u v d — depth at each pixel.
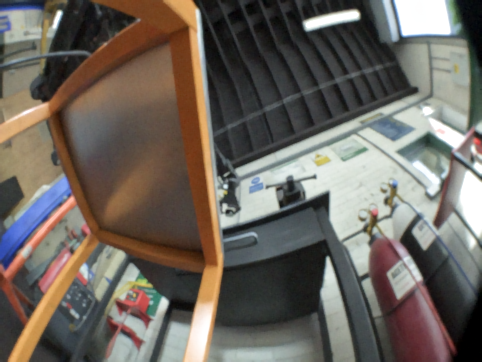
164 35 0.131
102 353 0.755
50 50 1.151
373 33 1.458
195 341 0.163
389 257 0.284
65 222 2.779
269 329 0.640
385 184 0.482
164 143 0.214
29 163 1.948
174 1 0.081
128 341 0.850
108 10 0.942
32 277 0.919
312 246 0.341
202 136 0.170
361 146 1.221
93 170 0.276
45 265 1.206
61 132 0.245
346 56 1.840
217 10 2.255
